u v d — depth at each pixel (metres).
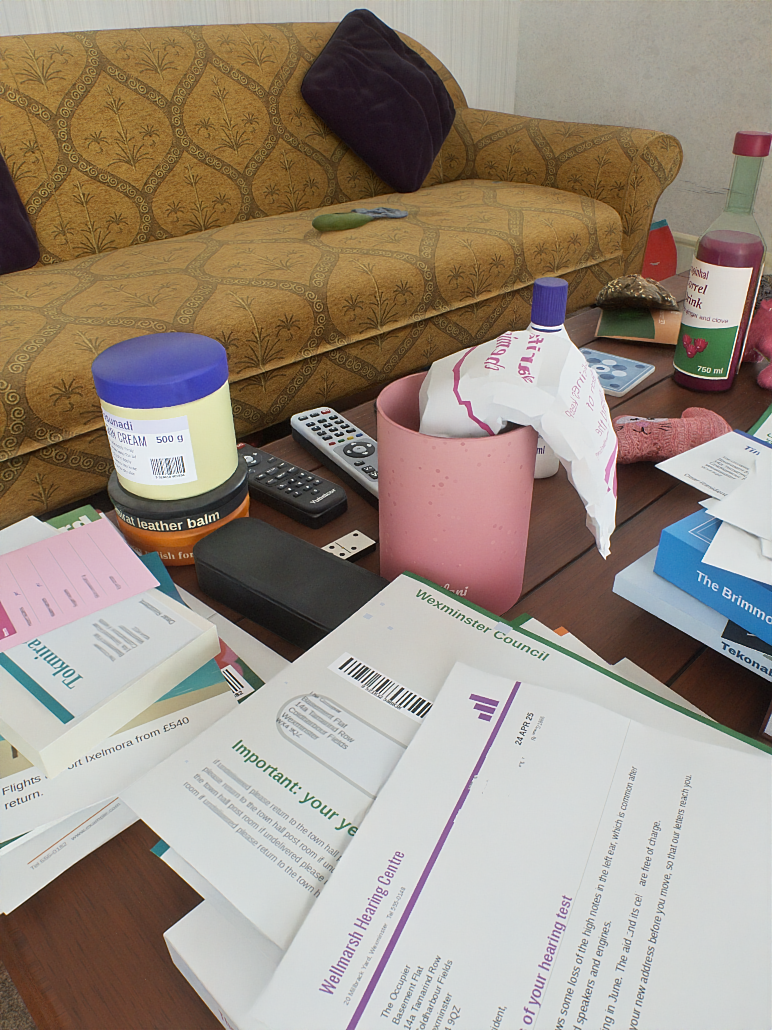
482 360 0.472
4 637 0.476
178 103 1.799
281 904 0.326
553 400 0.444
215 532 0.580
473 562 0.516
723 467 0.553
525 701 0.413
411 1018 0.284
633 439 0.703
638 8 2.521
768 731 0.456
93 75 1.682
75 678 0.447
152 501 0.583
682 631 0.538
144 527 0.589
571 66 2.797
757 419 0.810
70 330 1.199
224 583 0.549
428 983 0.295
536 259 1.756
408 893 0.324
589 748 0.387
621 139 1.930
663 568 0.504
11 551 0.553
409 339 1.588
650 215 2.018
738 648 0.457
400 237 1.620
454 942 0.307
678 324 0.979
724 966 0.295
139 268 1.475
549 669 0.439
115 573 0.529
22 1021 0.731
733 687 0.493
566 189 2.039
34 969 0.351
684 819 0.352
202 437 0.565
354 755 0.392
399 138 1.987
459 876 0.330
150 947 0.360
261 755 0.393
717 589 0.472
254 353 1.343
